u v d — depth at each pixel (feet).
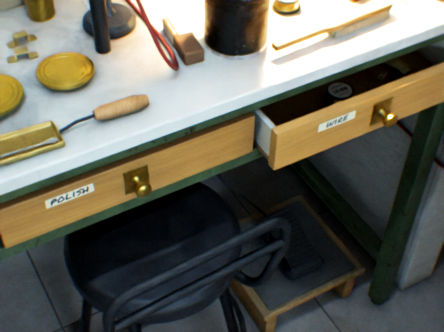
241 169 7.096
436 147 4.709
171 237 4.182
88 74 3.324
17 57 3.498
